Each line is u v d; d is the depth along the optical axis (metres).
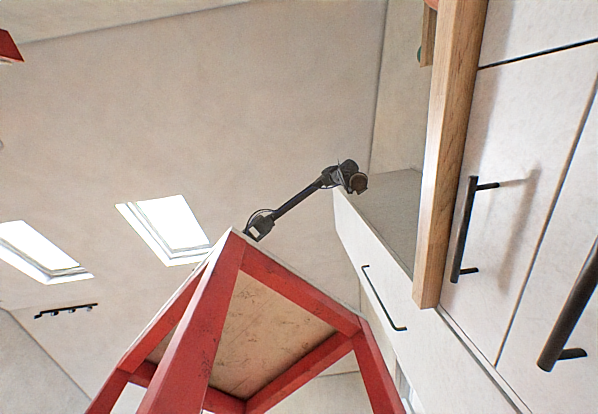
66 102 1.744
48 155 2.002
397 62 1.511
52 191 2.240
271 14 1.506
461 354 0.452
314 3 1.488
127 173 2.179
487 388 0.395
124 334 3.873
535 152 0.260
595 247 0.188
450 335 0.479
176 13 1.451
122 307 3.620
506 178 0.300
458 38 0.305
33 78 1.628
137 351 0.434
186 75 1.693
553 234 0.255
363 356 0.396
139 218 2.707
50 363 4.008
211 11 1.472
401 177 1.414
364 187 0.736
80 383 4.375
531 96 0.255
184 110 1.851
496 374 0.371
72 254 2.848
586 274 0.197
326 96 1.871
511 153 0.288
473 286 0.391
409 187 1.241
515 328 0.322
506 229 0.312
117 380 0.438
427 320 0.565
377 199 1.159
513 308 0.321
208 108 1.857
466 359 0.439
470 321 0.412
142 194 2.350
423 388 0.650
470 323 0.413
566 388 0.267
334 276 3.529
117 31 1.498
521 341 0.316
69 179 2.170
